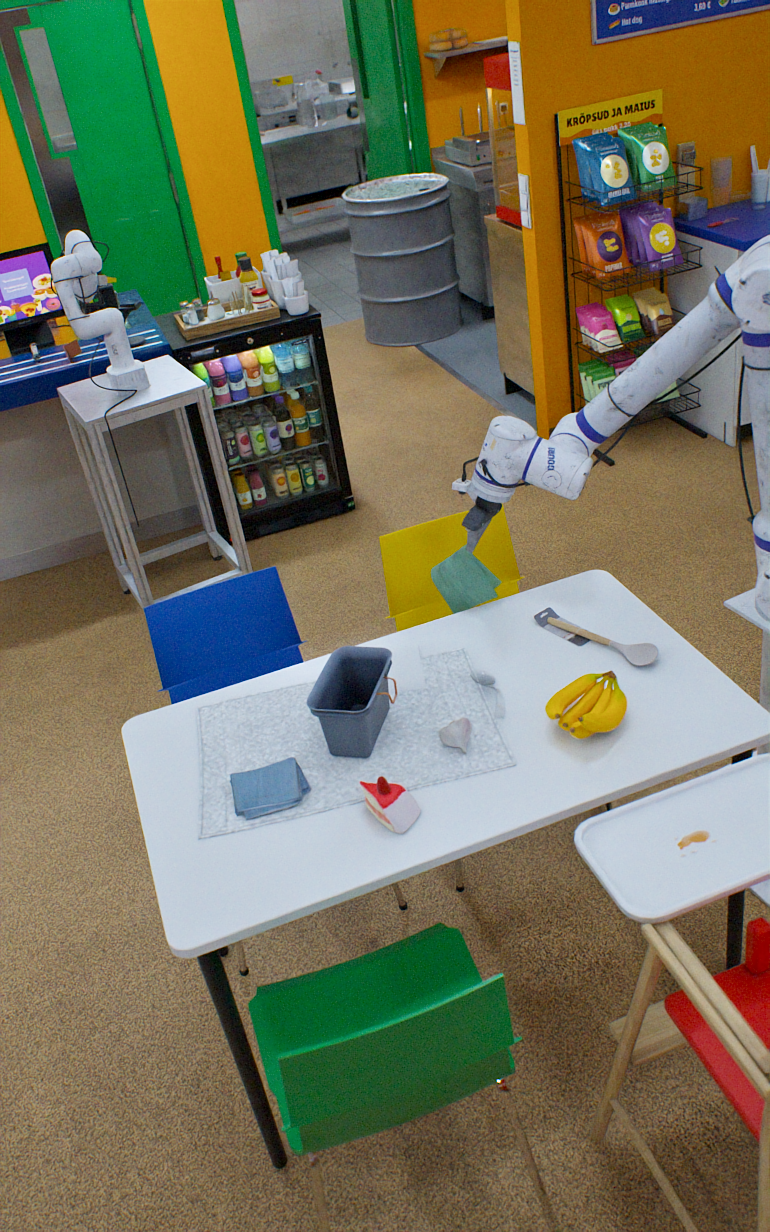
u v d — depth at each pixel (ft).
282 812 6.592
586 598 8.139
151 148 19.964
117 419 11.786
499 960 8.350
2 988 8.840
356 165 33.198
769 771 6.243
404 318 20.765
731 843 5.821
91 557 15.271
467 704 7.232
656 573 12.736
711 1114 7.061
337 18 33.355
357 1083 5.177
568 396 15.946
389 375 19.790
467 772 6.654
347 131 27.916
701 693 6.988
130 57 19.162
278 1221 6.882
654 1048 6.404
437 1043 5.183
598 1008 7.860
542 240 14.657
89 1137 7.580
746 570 12.506
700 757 6.479
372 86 22.806
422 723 7.130
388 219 19.787
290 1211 6.926
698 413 15.843
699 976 5.179
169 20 19.063
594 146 13.662
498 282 17.112
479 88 21.415
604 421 7.452
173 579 14.362
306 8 32.935
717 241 14.153
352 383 19.719
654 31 13.775
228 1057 7.968
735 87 14.562
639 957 8.184
